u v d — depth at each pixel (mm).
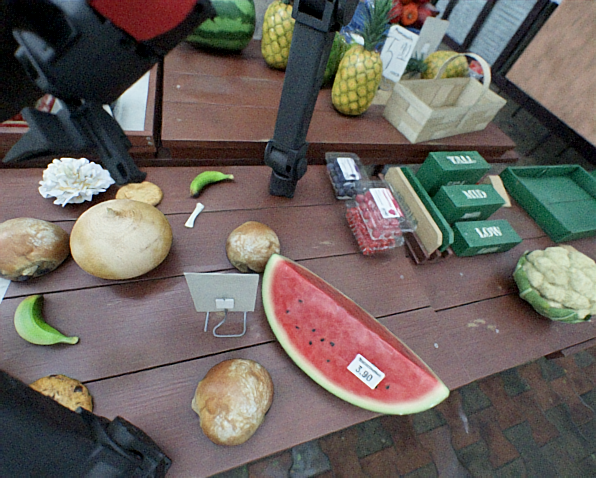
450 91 921
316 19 361
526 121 3476
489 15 4129
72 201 489
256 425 335
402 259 592
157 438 338
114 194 534
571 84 2454
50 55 162
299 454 1022
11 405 172
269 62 839
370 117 812
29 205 483
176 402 363
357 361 367
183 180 592
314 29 373
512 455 1173
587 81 2350
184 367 388
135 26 158
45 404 203
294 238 563
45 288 410
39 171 528
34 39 162
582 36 2353
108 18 164
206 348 408
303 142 520
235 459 342
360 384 372
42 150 220
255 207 590
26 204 483
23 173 518
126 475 236
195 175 608
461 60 975
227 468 335
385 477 1036
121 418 265
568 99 2484
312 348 391
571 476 1173
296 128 472
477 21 4221
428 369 375
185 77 726
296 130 474
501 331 584
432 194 796
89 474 218
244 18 761
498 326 590
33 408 187
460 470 1100
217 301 372
